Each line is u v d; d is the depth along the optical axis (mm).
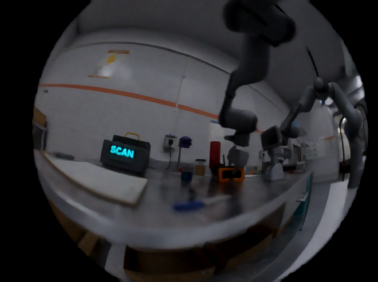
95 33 619
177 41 1362
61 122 361
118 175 225
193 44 1508
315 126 2050
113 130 700
